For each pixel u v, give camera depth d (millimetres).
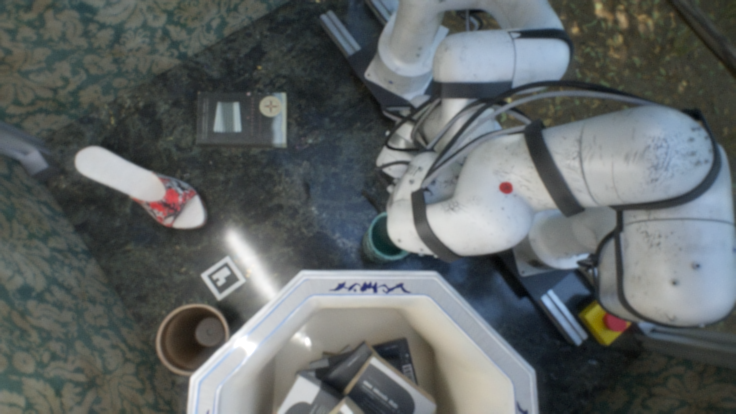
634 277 358
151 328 727
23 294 521
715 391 619
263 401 598
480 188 371
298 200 799
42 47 622
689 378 673
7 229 577
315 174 813
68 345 533
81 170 679
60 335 532
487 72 463
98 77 735
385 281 469
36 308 525
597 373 788
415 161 465
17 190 665
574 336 767
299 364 708
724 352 625
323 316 728
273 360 681
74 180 765
